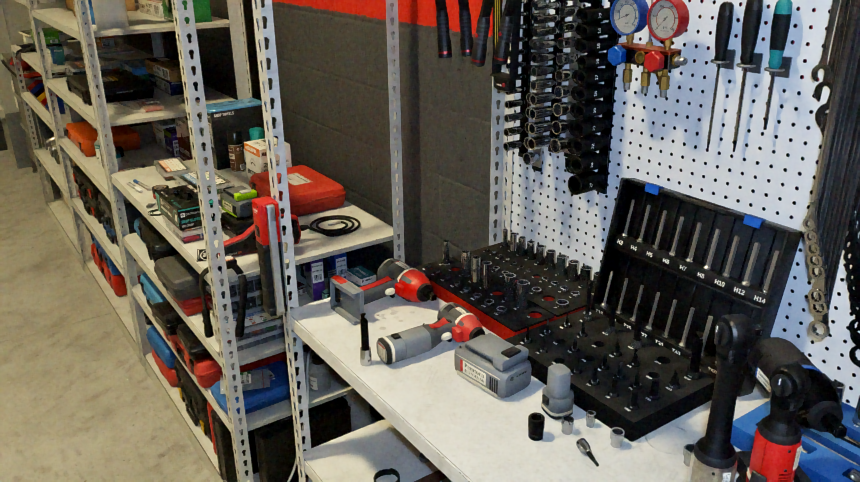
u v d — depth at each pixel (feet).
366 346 4.582
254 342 7.348
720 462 2.627
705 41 4.281
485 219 6.832
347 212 8.243
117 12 9.544
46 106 14.181
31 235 15.708
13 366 10.935
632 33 4.455
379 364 4.638
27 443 9.273
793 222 4.085
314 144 9.539
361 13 7.829
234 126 9.715
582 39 4.860
